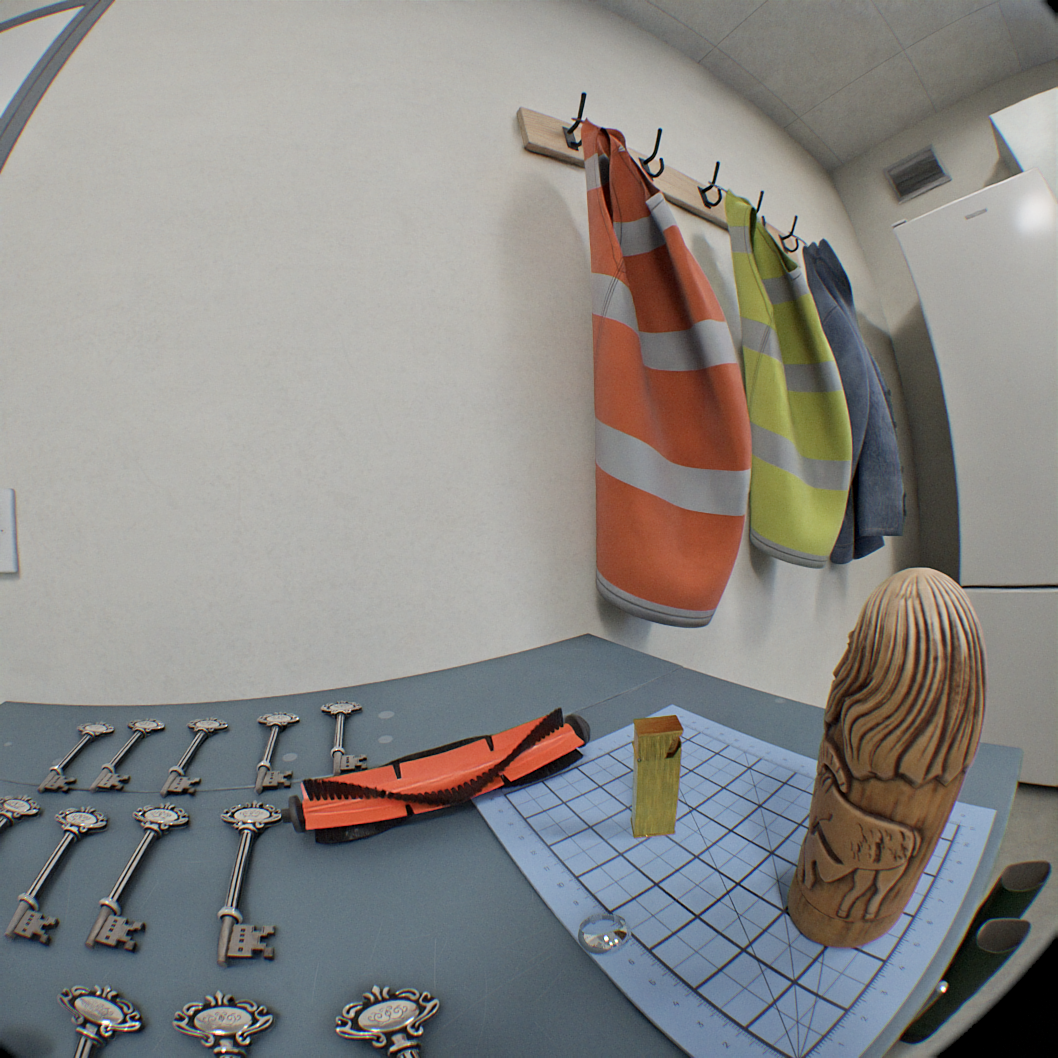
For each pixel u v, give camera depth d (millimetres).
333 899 126
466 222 501
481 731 287
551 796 197
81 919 69
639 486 433
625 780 200
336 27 459
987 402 646
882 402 659
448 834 175
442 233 486
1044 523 482
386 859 155
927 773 55
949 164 789
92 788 161
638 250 493
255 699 347
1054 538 447
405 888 136
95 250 323
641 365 442
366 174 455
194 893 112
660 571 428
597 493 483
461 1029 63
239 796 197
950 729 54
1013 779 65
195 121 371
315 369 413
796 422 606
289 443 396
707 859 125
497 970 90
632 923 101
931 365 1140
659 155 707
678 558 432
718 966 69
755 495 618
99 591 307
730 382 393
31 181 280
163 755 227
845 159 1245
